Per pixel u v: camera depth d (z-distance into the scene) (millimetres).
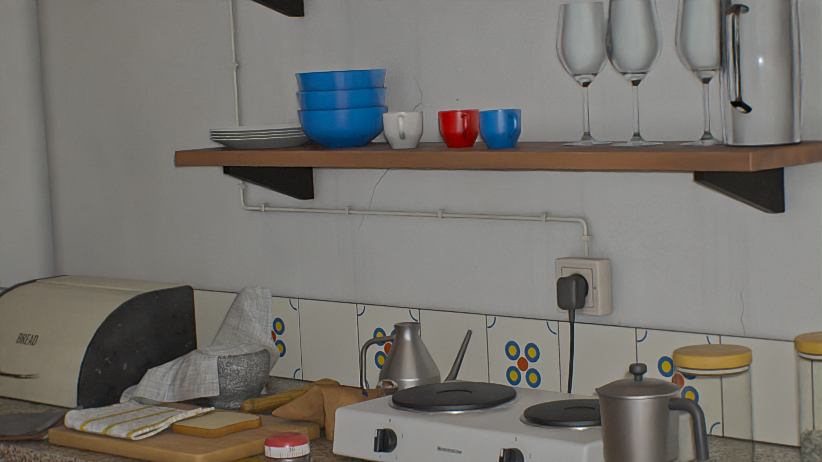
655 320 2653
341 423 2542
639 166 2369
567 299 2684
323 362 3160
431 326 2966
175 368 3009
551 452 2274
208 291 3366
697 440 2033
